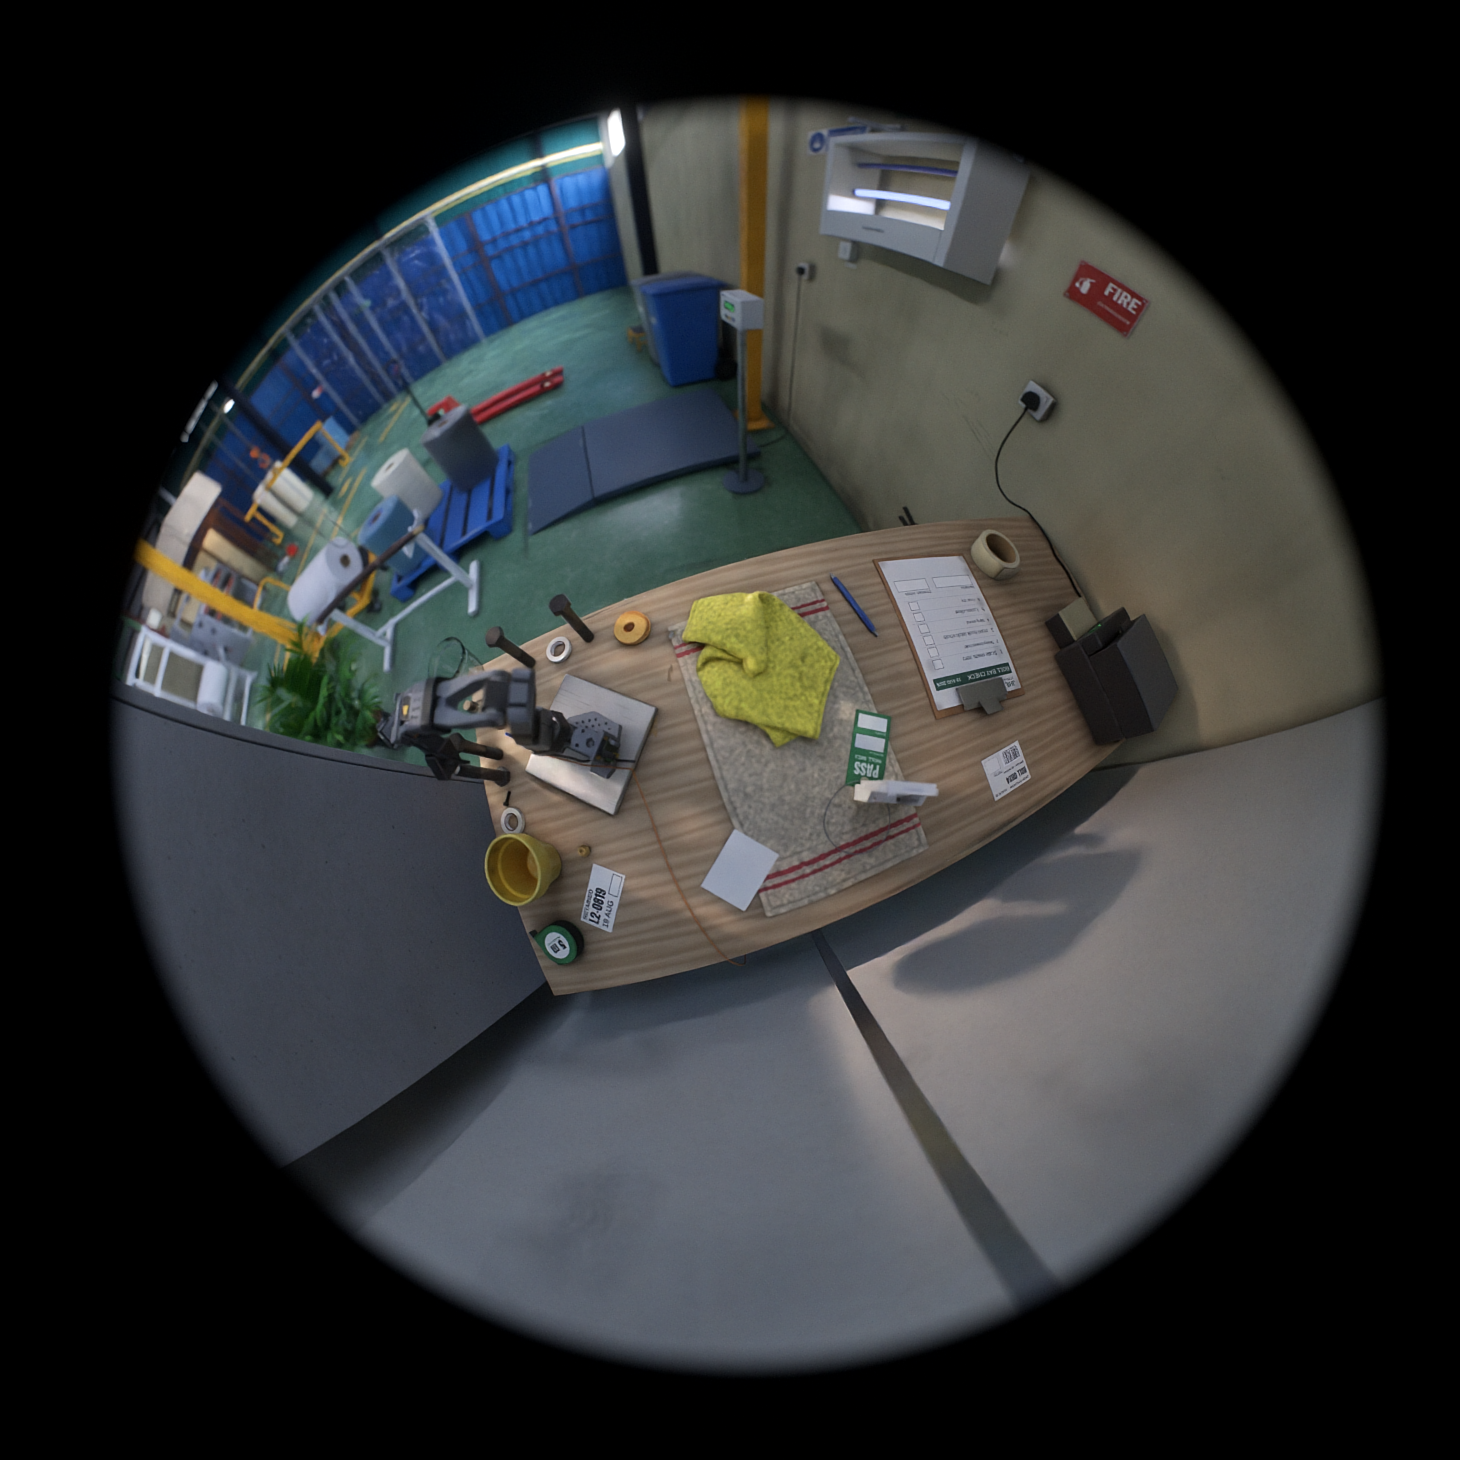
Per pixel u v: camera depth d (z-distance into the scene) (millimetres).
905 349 719
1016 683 561
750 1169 165
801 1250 66
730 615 537
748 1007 492
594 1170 163
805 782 528
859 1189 117
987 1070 190
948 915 540
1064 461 514
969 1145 119
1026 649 579
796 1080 287
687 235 992
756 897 500
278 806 158
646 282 1209
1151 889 248
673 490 1721
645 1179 156
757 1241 80
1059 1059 149
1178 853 252
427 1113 183
